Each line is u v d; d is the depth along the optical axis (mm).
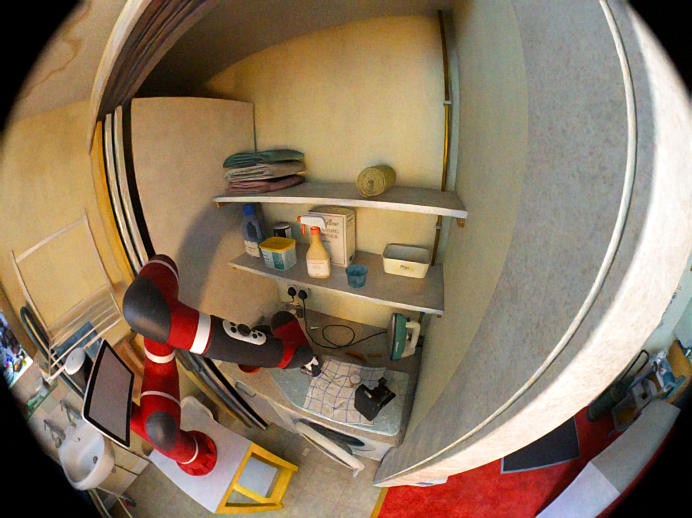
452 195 613
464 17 245
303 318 1149
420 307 588
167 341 257
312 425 933
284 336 538
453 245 602
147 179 435
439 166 671
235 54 619
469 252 379
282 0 324
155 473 423
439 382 373
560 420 69
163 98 384
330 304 1142
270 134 835
